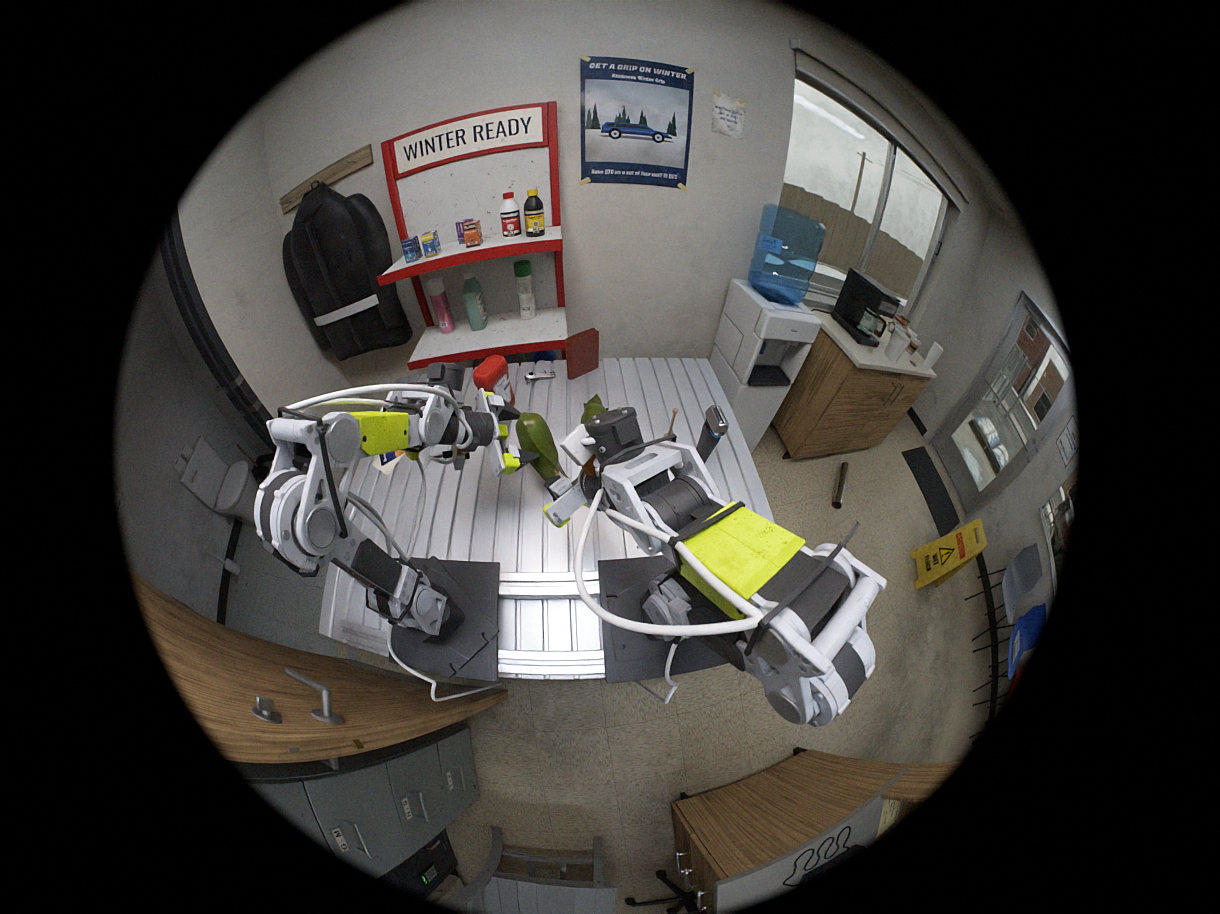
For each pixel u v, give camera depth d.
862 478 1.628
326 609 0.417
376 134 0.455
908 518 1.395
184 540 0.549
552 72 0.435
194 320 0.261
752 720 0.864
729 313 1.212
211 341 0.365
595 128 0.648
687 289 1.236
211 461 0.926
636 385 0.809
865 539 1.356
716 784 0.670
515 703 0.966
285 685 0.231
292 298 0.782
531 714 0.939
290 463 0.184
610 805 0.644
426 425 0.325
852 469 1.676
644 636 0.402
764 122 0.558
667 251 1.084
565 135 0.664
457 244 0.844
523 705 0.963
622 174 0.807
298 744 0.096
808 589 0.144
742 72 0.375
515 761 0.782
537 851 0.422
